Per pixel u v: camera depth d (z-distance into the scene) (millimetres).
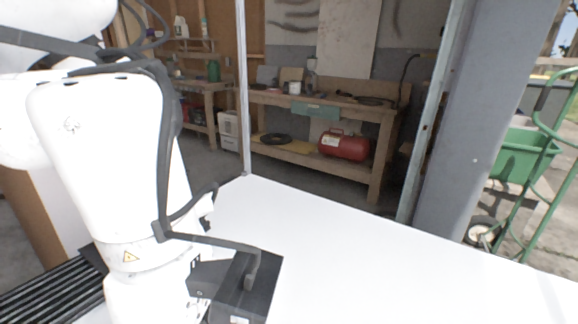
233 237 704
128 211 165
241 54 853
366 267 622
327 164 2431
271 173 2845
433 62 2133
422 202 1273
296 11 2599
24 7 221
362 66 2394
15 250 1678
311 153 2622
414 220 1325
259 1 2887
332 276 593
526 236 1987
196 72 3680
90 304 497
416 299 545
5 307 478
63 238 1097
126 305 192
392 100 2282
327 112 2219
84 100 134
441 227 1266
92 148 143
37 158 192
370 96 2372
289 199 893
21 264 1575
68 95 133
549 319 513
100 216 164
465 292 565
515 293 567
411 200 1385
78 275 536
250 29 3078
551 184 2828
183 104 3735
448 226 1246
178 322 221
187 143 3631
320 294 548
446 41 1062
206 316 311
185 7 3506
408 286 575
